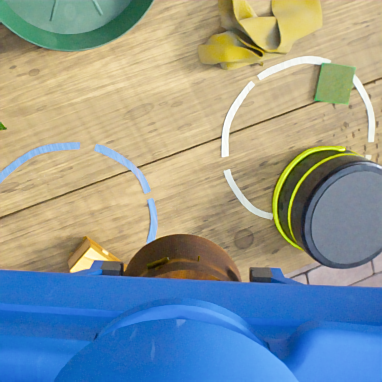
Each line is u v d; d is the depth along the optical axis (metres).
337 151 0.596
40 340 0.173
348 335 0.156
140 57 0.553
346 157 0.575
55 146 0.559
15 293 0.211
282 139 0.607
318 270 1.641
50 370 0.166
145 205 0.596
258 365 0.129
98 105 0.557
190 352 0.126
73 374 0.133
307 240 0.570
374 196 0.571
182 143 0.586
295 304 0.204
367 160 0.568
